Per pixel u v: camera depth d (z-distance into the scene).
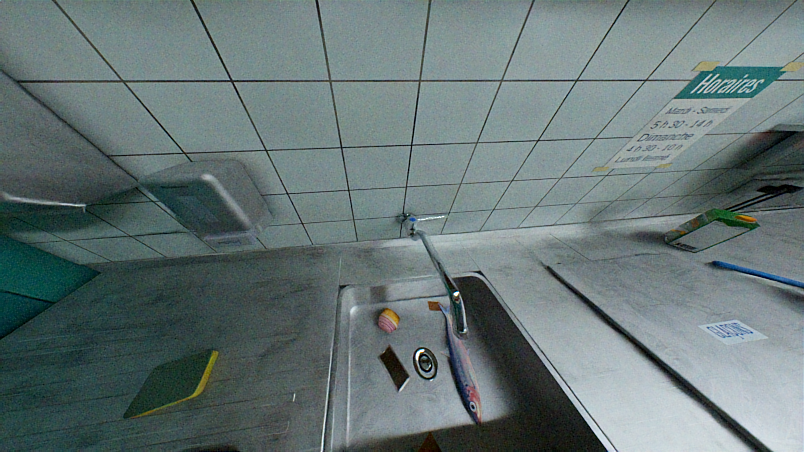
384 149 0.353
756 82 0.340
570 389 0.298
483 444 0.332
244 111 0.280
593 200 0.551
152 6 0.199
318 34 0.229
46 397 0.297
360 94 0.282
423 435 0.342
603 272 0.484
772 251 0.561
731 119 0.395
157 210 0.395
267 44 0.231
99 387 0.307
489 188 0.463
